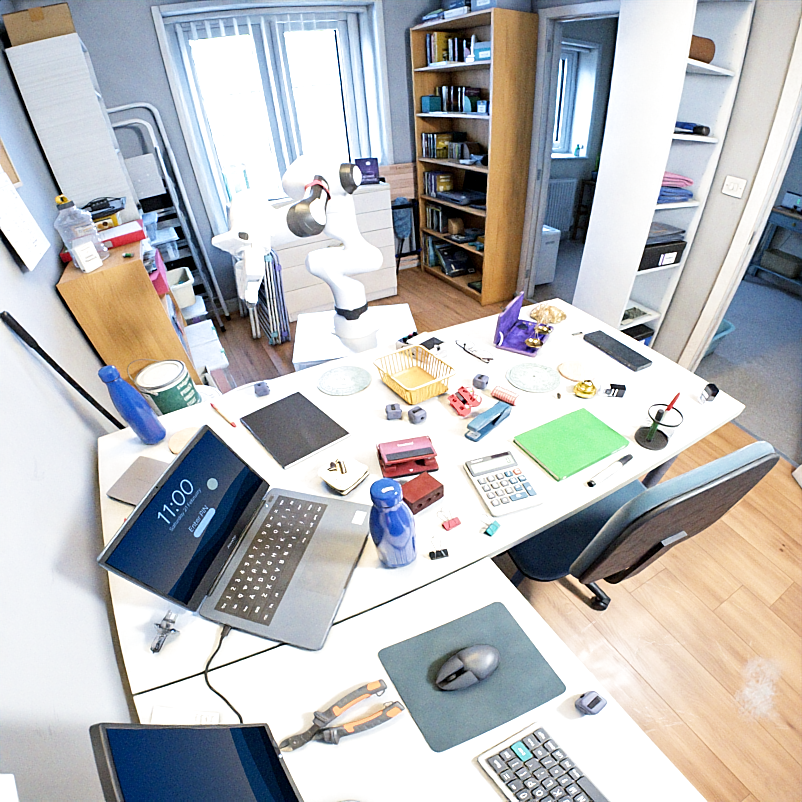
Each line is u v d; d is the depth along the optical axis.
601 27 2.384
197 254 2.475
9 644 0.388
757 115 1.104
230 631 0.631
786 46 0.864
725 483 0.613
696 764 0.839
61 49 1.031
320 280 2.640
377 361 1.202
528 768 0.445
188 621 0.641
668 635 1.170
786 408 1.962
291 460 0.916
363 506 0.811
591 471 0.868
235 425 1.013
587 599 1.304
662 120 1.127
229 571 0.705
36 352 0.870
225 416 1.036
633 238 1.505
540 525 0.775
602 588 1.329
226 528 0.730
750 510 1.507
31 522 0.585
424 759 0.472
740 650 1.088
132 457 0.948
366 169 2.304
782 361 2.296
